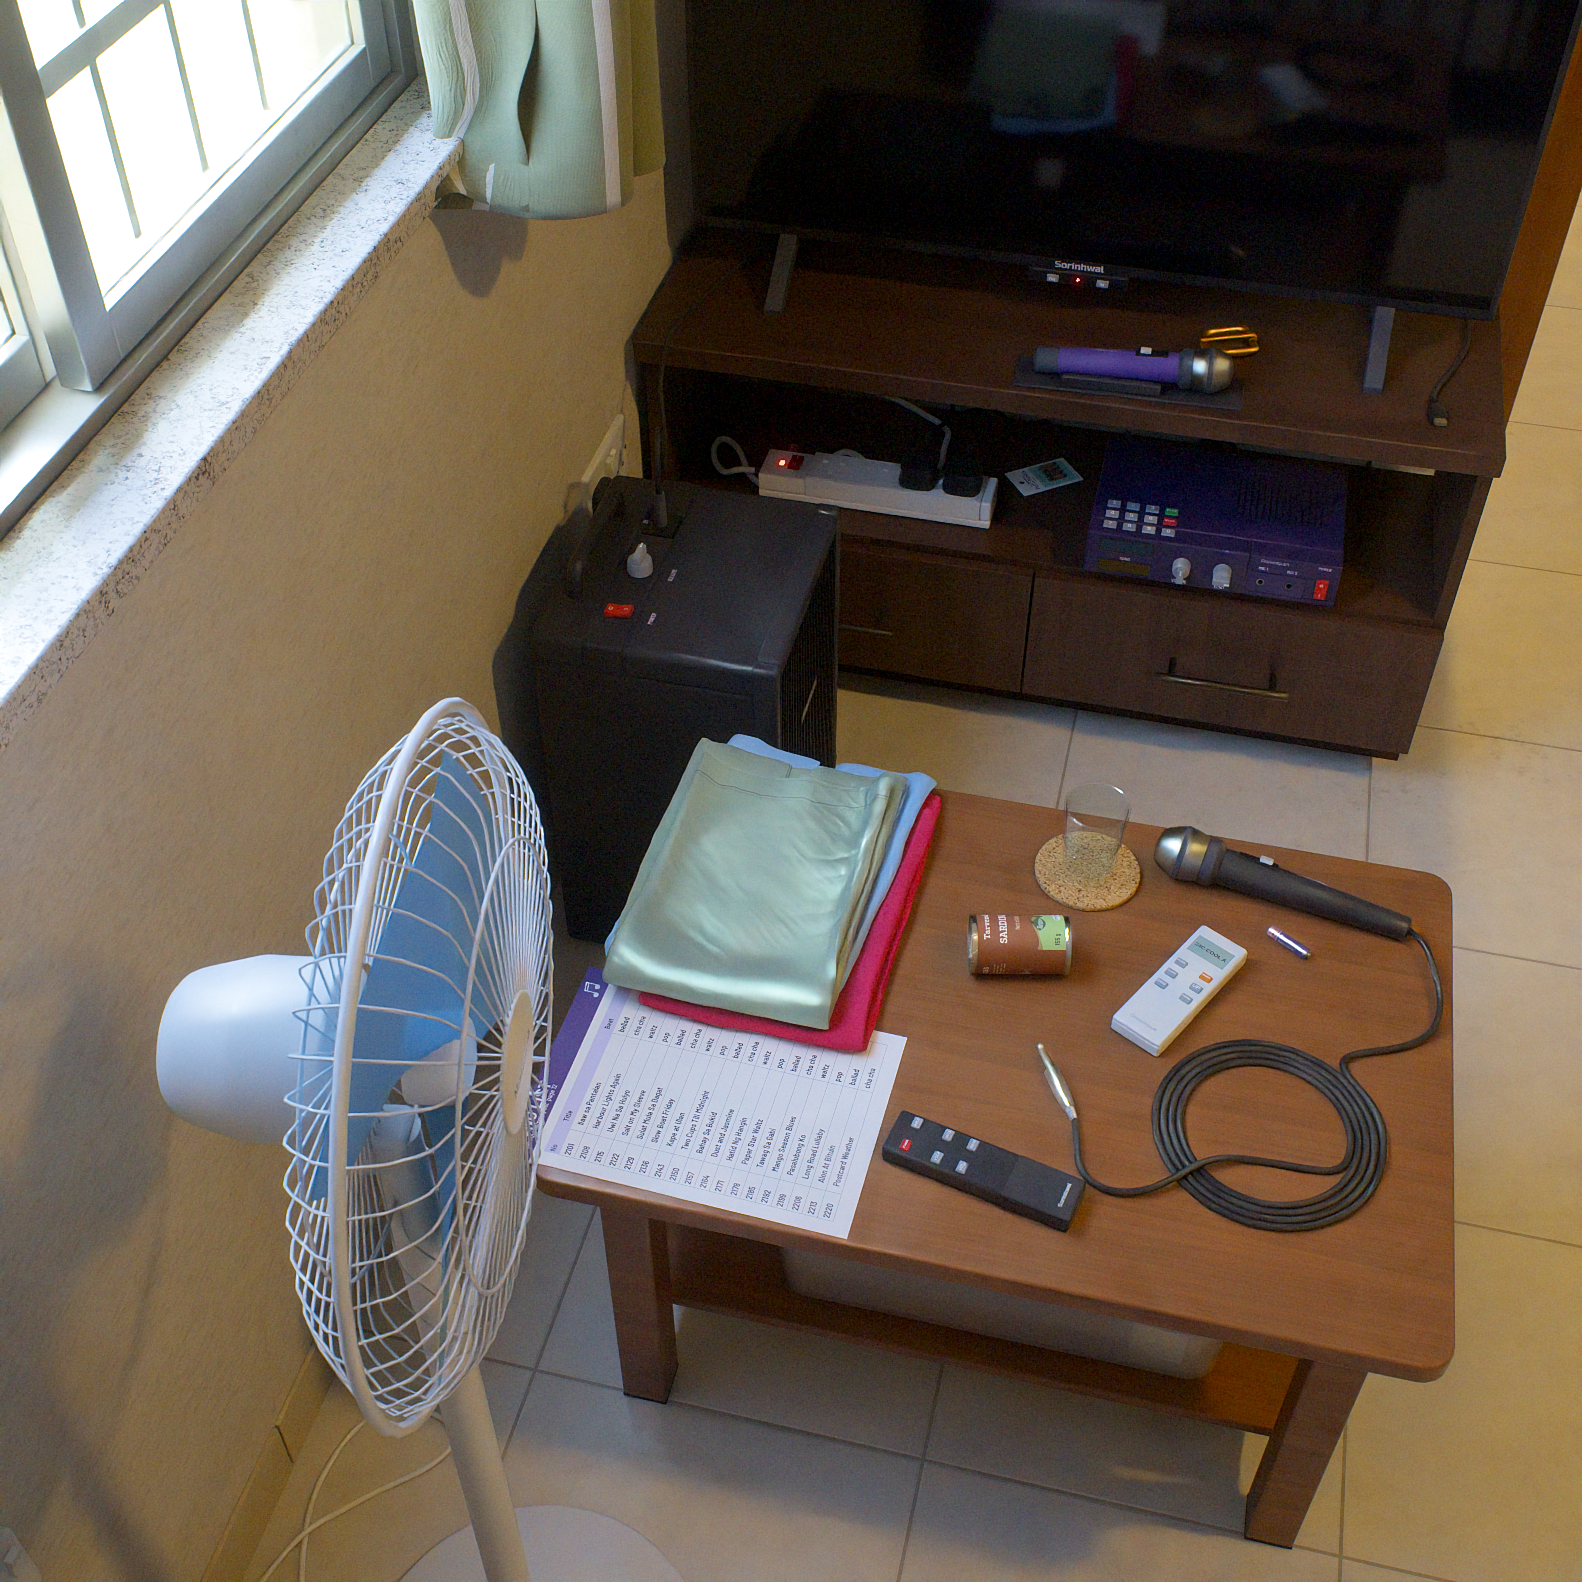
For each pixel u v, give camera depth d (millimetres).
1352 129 2061
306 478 1509
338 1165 842
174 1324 1533
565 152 1610
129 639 1288
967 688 2631
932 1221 1518
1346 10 1977
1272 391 2186
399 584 1731
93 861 1290
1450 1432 1855
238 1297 1648
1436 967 1691
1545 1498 1807
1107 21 2044
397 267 1611
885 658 2542
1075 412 2185
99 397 1310
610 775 2067
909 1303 1810
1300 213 2140
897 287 2352
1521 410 3141
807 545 2057
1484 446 2107
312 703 1591
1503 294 2391
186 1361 1567
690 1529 1784
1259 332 2278
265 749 1519
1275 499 2373
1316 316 2305
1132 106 2102
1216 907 1761
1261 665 2398
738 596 1994
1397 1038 1651
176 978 1436
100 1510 1461
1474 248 2120
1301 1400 1586
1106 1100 1604
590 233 2092
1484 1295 1963
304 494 1510
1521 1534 1782
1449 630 2733
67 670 1192
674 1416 1865
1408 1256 1496
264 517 1450
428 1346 1240
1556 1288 1969
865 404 2650
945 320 2297
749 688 1926
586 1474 1823
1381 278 2171
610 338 2227
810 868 1759
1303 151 2091
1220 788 2499
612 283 2199
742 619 1967
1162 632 2400
